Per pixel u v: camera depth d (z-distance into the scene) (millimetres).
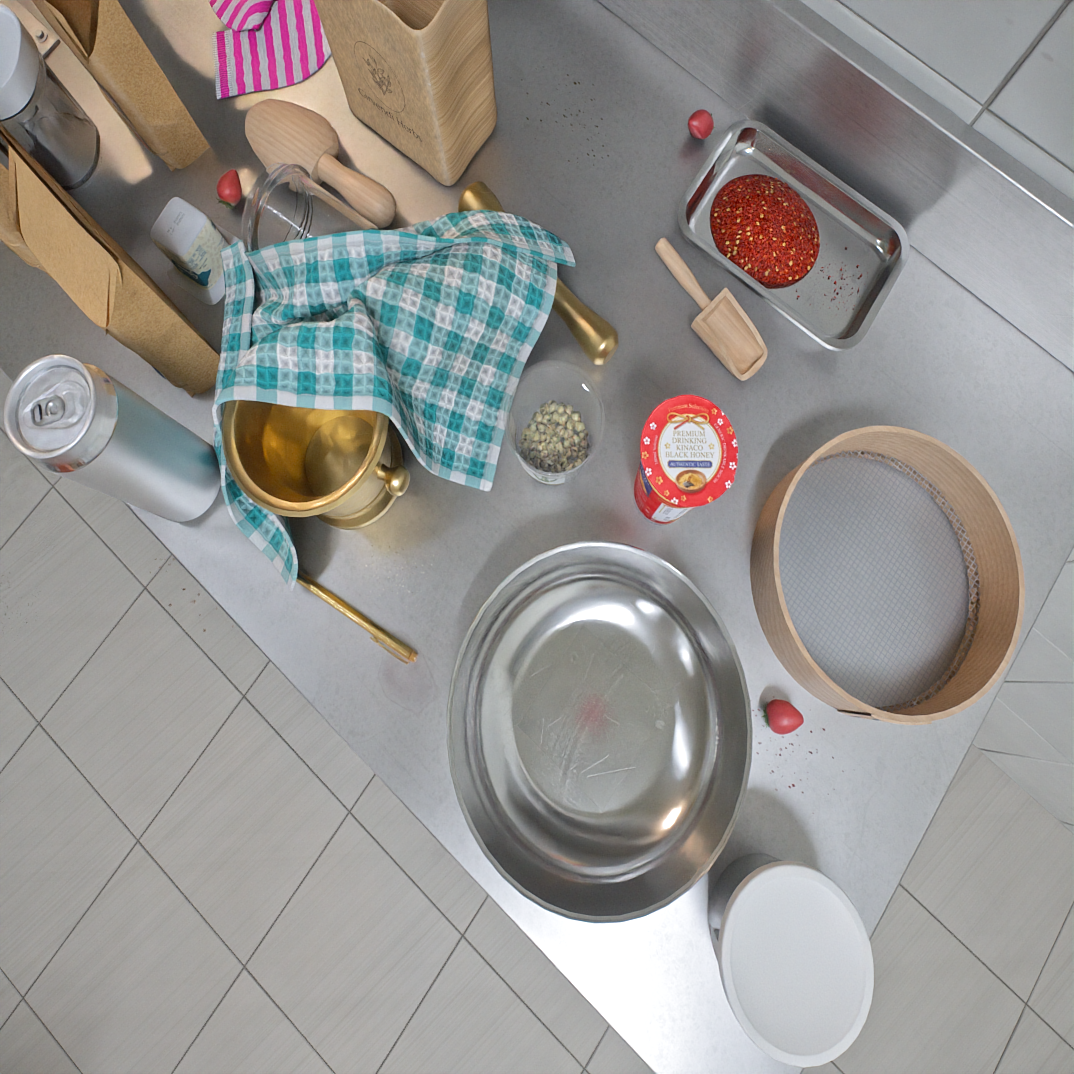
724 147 580
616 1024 463
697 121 581
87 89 617
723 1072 457
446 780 495
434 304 485
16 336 567
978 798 1340
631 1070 1244
